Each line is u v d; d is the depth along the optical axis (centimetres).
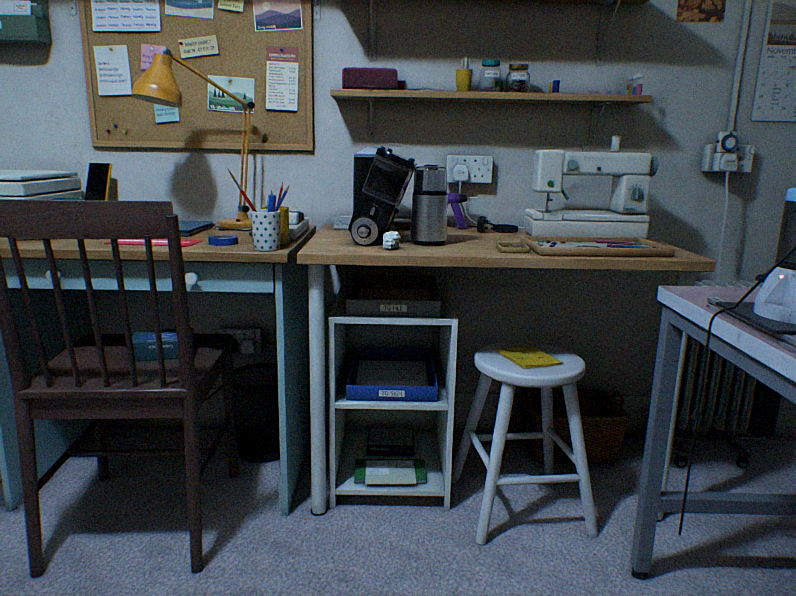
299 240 171.0
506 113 199.8
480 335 217.9
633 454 209.4
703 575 149.9
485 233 192.2
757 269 211.9
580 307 215.3
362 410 209.3
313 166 204.0
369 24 193.2
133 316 216.5
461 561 153.3
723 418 201.5
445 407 167.4
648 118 200.1
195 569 146.9
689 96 198.4
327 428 224.5
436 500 179.8
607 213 184.1
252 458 198.8
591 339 218.1
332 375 165.3
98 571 147.3
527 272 212.4
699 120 200.2
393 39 194.6
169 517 169.2
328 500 178.8
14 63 196.6
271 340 218.5
